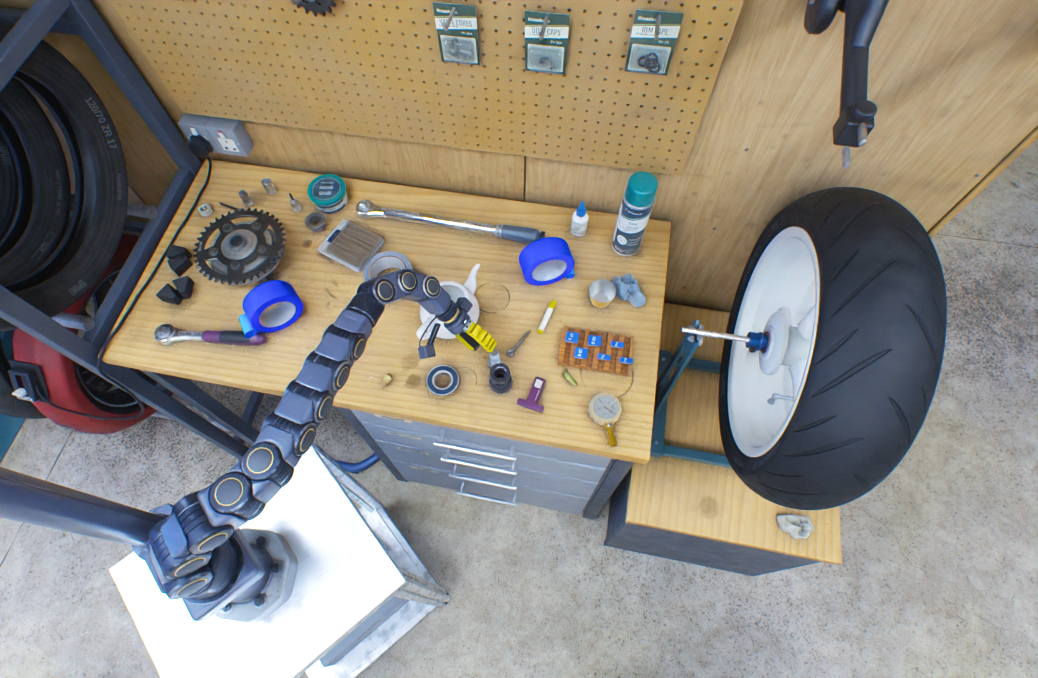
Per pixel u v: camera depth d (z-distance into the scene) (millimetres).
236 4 1087
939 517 1900
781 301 1313
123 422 1823
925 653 1734
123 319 1319
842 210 966
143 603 1095
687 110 1093
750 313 1358
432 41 1072
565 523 1940
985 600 1789
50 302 1245
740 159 1194
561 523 1941
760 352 1187
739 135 1141
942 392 2085
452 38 1042
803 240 1059
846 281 889
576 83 1089
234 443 1951
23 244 1339
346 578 1100
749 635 1774
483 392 1215
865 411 866
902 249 883
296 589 1095
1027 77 928
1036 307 2217
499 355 1251
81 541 1980
